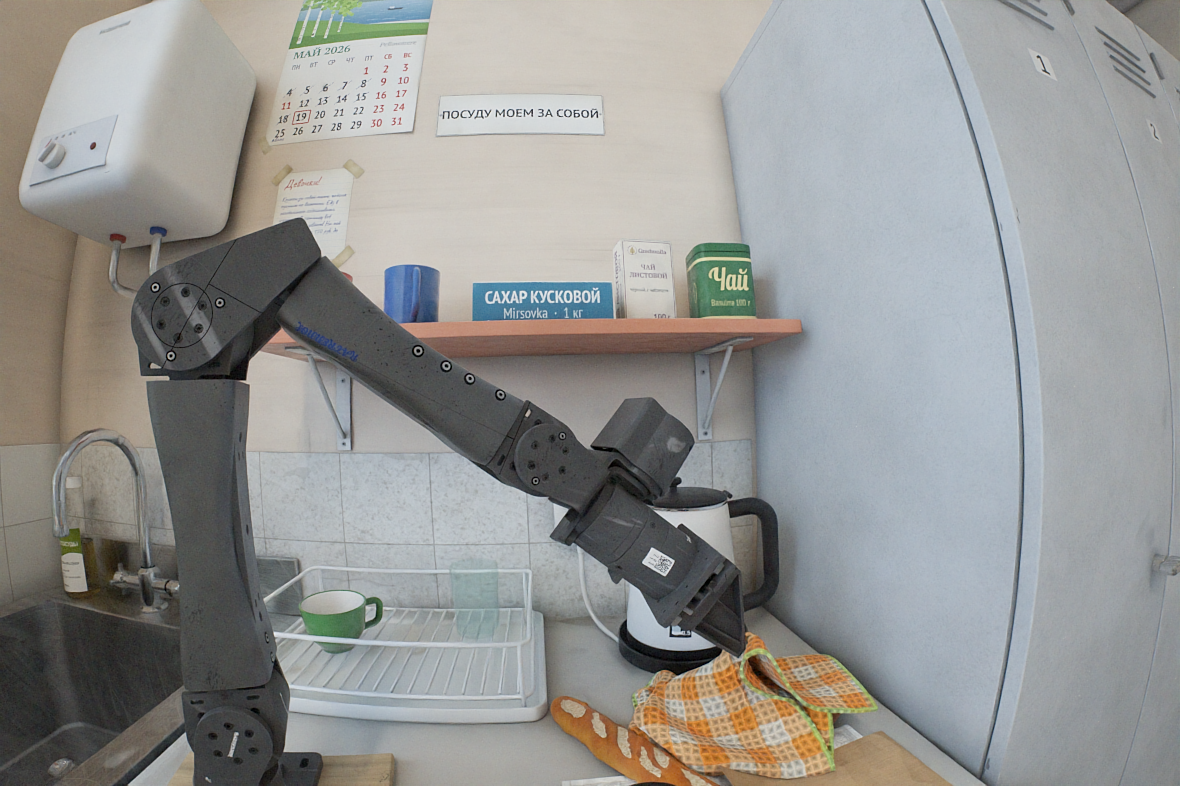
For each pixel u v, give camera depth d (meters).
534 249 0.737
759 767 0.297
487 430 0.305
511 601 0.680
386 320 0.280
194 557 0.206
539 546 0.693
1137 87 0.335
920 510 0.375
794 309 0.615
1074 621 0.245
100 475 0.613
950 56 0.294
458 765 0.342
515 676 0.504
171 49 0.451
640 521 0.354
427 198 0.727
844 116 0.457
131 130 0.426
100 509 0.607
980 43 0.285
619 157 0.768
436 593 0.669
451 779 0.322
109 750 0.246
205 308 0.219
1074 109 0.298
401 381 0.281
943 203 0.335
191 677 0.193
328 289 0.262
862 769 0.284
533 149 0.753
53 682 0.433
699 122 0.792
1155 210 0.307
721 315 0.610
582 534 0.348
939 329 0.355
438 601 0.669
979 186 0.293
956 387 0.336
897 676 0.372
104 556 0.591
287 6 0.733
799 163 0.567
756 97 0.662
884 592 0.413
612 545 0.346
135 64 0.429
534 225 0.741
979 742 0.254
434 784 0.313
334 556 0.657
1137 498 0.264
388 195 0.721
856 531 0.472
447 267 0.720
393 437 0.688
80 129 0.411
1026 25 0.303
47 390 0.583
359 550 0.663
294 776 0.271
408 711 0.399
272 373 0.675
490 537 0.687
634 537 0.347
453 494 0.687
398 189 0.723
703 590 0.340
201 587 0.206
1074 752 0.237
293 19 0.732
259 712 0.211
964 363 0.327
